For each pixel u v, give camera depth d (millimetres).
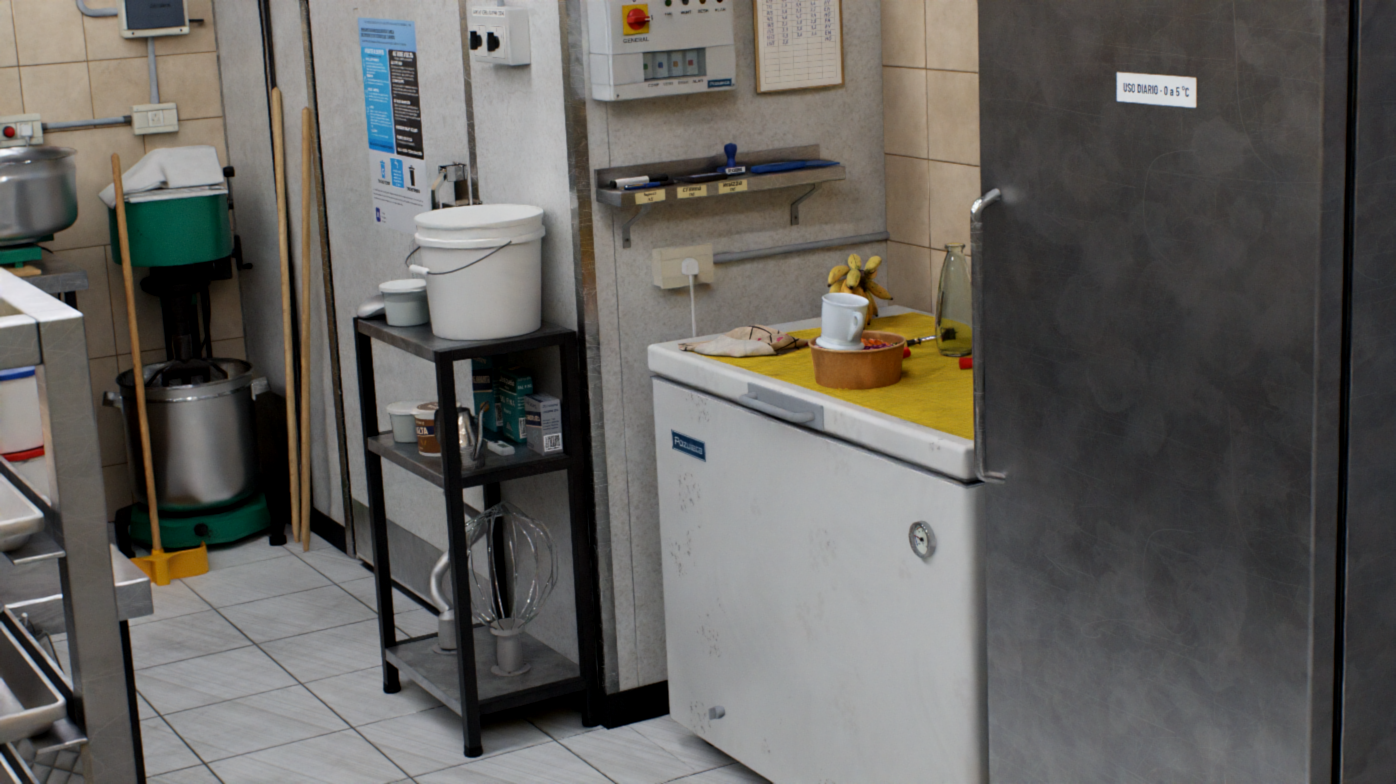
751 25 4563
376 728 4750
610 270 4494
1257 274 2812
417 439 4636
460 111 4875
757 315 4700
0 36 6085
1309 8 2661
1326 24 2648
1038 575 3330
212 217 6008
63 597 1184
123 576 2945
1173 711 3097
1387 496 2854
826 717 3998
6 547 1160
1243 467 2891
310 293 6003
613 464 4580
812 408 3853
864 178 4782
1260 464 2861
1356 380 2784
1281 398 2808
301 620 5506
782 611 4082
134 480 6149
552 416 4569
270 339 6389
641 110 4463
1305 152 2704
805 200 4712
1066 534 3253
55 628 2880
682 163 4520
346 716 4830
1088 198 3087
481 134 4801
